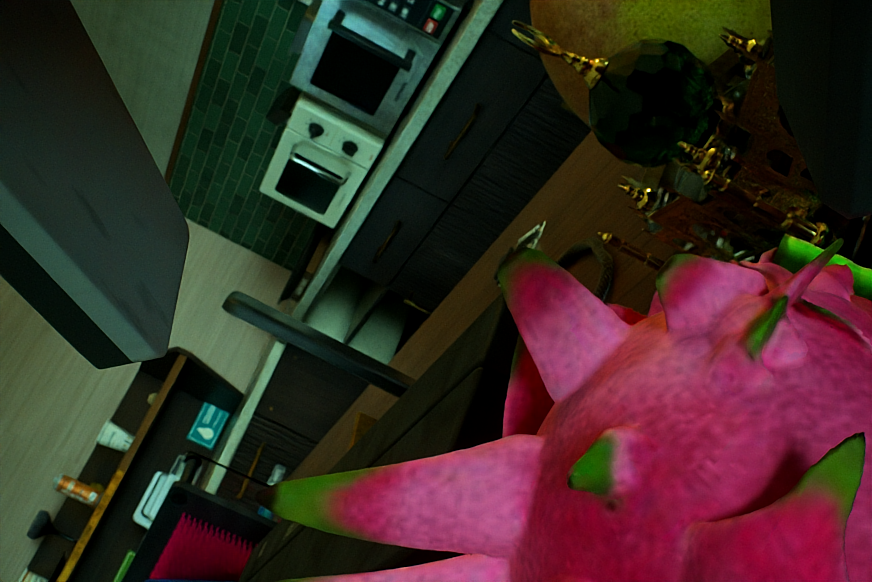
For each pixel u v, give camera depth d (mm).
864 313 167
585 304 187
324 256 3253
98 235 99
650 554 154
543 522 173
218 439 3961
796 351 159
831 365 159
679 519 152
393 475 183
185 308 4179
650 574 153
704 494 152
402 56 2521
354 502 182
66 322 101
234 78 3555
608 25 393
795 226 305
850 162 88
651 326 183
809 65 89
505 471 180
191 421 3955
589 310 187
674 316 173
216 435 3961
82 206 97
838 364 159
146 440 3860
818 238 305
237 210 4190
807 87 91
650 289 449
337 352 520
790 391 156
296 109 2807
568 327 186
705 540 147
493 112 2443
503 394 263
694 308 171
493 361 266
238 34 3377
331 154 2911
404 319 3793
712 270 171
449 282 3057
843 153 88
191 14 3388
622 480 159
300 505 182
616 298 485
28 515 3616
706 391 160
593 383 179
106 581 3590
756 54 330
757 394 156
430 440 273
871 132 85
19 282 95
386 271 3117
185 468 813
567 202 665
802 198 315
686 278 171
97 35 3623
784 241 199
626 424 165
